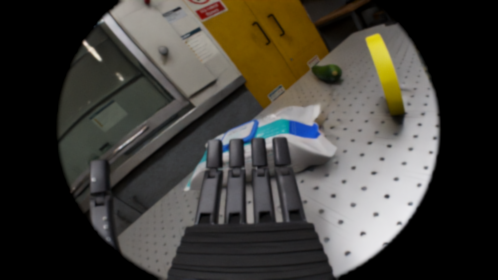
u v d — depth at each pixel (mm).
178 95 640
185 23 591
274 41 1074
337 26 2130
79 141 946
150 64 580
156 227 333
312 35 1239
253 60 1020
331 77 404
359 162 203
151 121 604
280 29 1092
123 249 318
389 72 164
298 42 1177
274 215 106
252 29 994
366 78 357
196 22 609
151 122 605
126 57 1075
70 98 890
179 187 437
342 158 224
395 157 177
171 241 270
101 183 101
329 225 161
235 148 145
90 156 902
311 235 79
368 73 370
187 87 613
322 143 213
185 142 671
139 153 569
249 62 1009
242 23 959
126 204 583
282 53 1114
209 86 664
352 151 224
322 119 329
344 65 493
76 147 938
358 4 1387
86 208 485
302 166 236
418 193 129
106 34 982
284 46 1121
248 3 956
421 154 157
